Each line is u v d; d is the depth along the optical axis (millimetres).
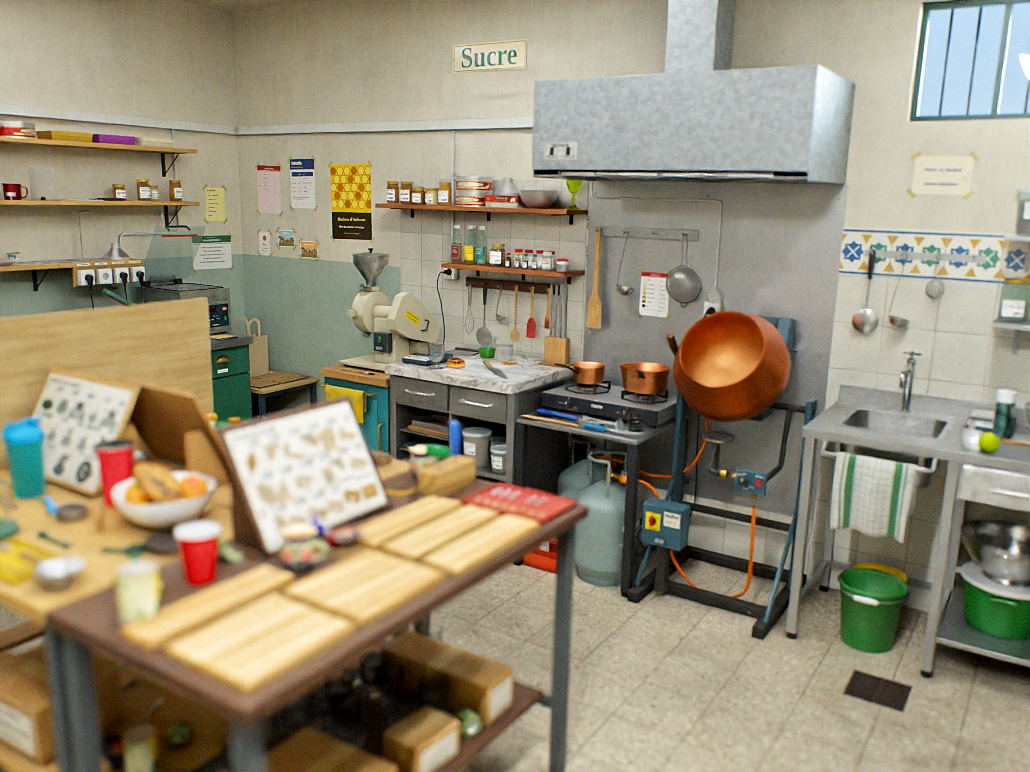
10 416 2695
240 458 2111
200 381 3274
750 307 3963
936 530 3690
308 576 1988
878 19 3491
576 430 3834
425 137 4800
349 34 4970
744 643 3463
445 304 4909
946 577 3648
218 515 2345
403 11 4740
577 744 2799
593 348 4440
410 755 2195
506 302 4682
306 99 5230
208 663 1581
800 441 3940
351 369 4606
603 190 4263
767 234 3866
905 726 2939
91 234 4871
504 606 3726
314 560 2008
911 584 3738
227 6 5280
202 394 3289
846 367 3779
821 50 3626
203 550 1906
